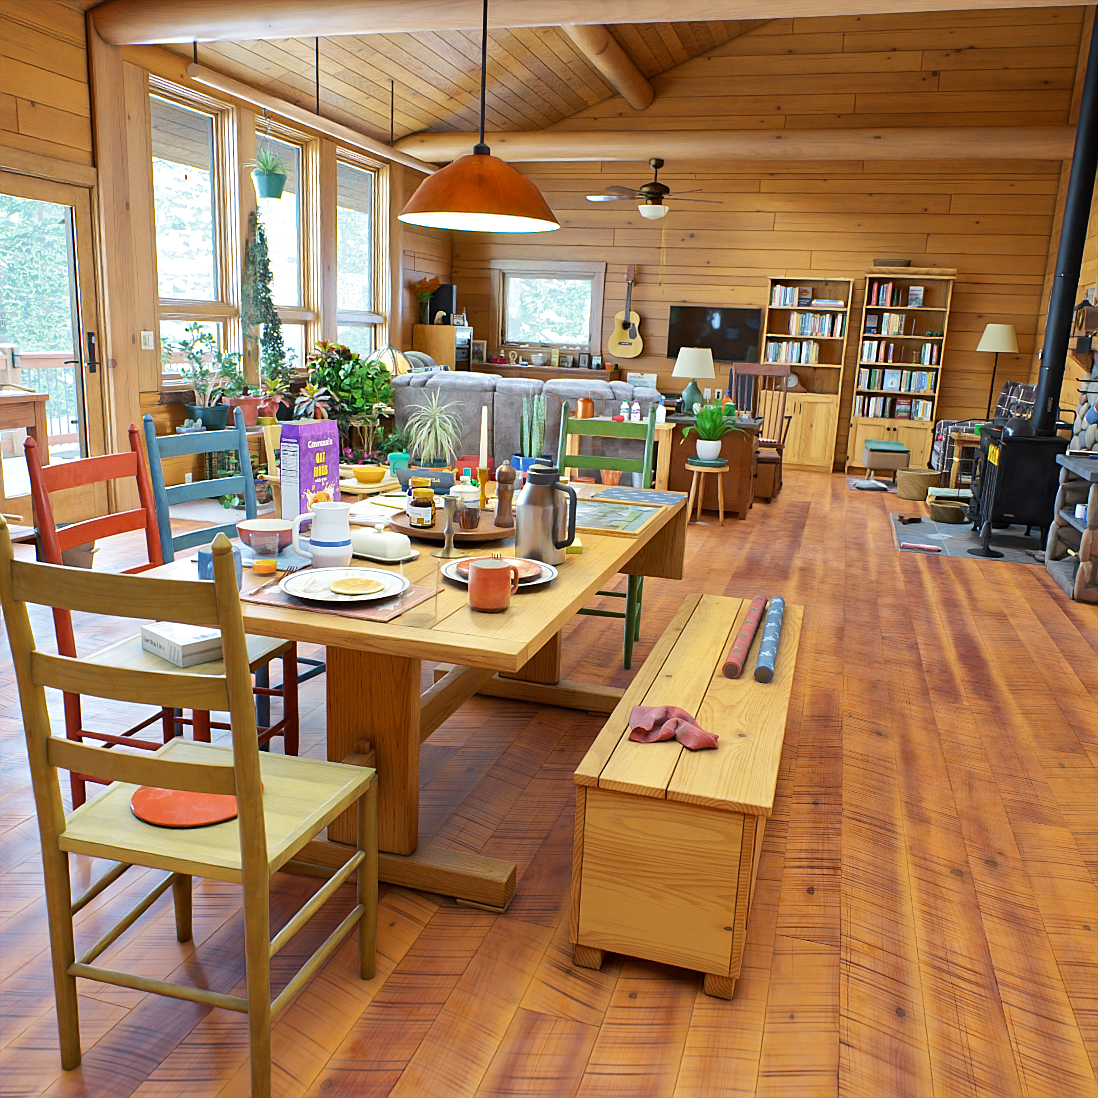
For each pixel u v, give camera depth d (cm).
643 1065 180.9
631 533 275.4
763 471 796.8
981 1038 192.1
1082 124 623.8
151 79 623.6
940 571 589.9
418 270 1026.9
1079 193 630.0
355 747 225.3
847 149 822.5
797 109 973.7
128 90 596.6
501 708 347.0
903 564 604.0
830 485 922.1
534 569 225.8
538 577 223.9
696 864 194.2
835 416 991.9
